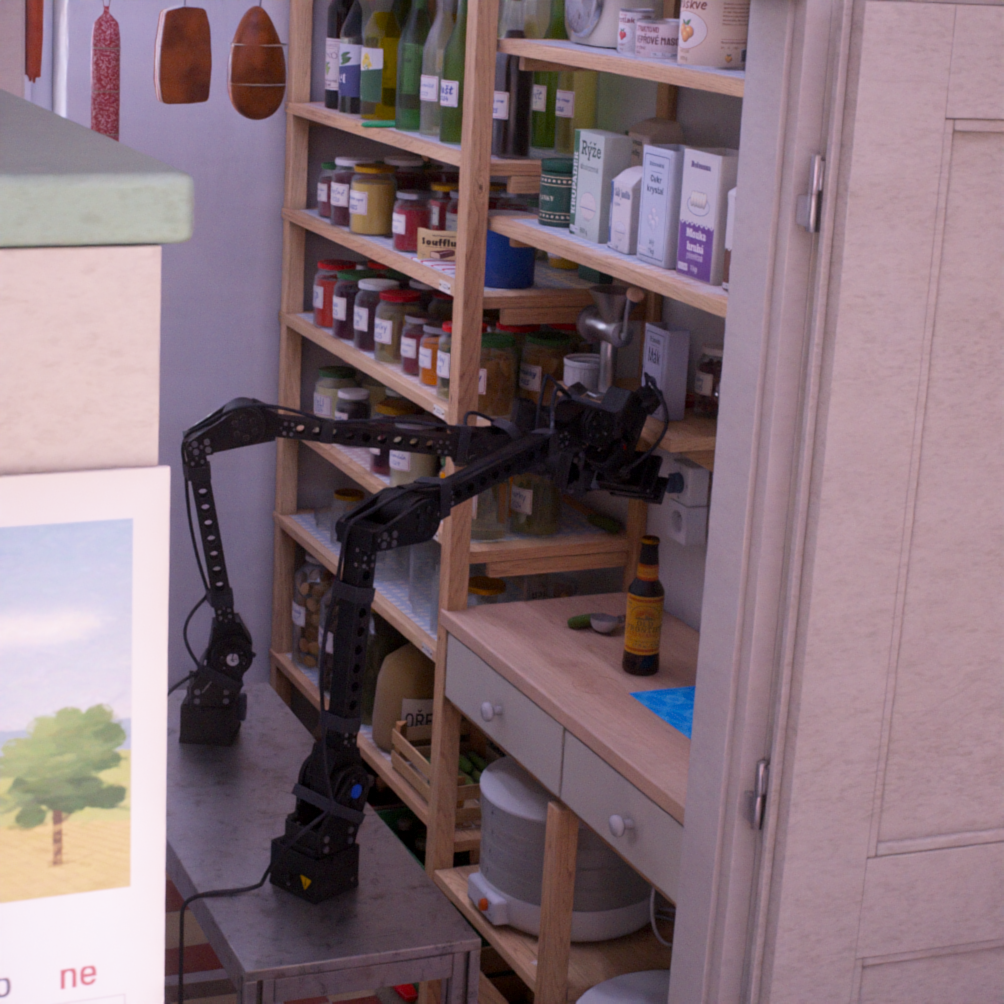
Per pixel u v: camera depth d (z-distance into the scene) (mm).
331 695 2940
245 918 2872
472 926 3950
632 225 3183
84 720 883
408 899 2948
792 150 2439
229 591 3426
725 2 2918
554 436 3123
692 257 2996
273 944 2803
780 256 2477
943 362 2496
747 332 2539
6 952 895
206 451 3334
